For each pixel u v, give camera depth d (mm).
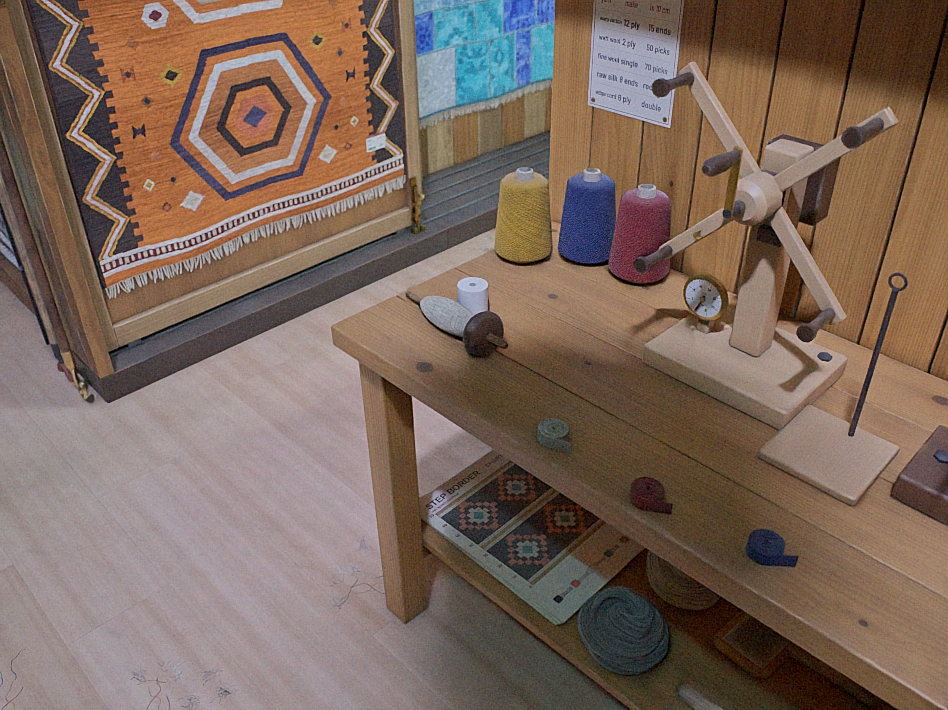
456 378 1242
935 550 947
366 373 1404
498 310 1402
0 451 2205
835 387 1213
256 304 2659
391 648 1687
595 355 1288
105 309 2334
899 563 932
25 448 2215
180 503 2039
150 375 2440
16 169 2101
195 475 2124
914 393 1198
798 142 1104
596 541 1643
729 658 1423
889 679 814
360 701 1586
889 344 1271
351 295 2878
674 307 1405
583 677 1625
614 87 1450
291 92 2492
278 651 1681
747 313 1193
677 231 1481
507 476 1803
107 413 2341
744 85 1273
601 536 1654
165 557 1893
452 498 1749
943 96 1071
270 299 2684
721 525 987
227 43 2282
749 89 1269
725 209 1009
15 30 1885
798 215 1111
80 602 1784
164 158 2286
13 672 1631
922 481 986
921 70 1078
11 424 2301
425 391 1235
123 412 2344
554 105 1568
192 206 2408
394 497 1529
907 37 1074
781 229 1056
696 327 1279
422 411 2337
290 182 2625
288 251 2742
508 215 1481
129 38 2088
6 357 2582
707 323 1259
